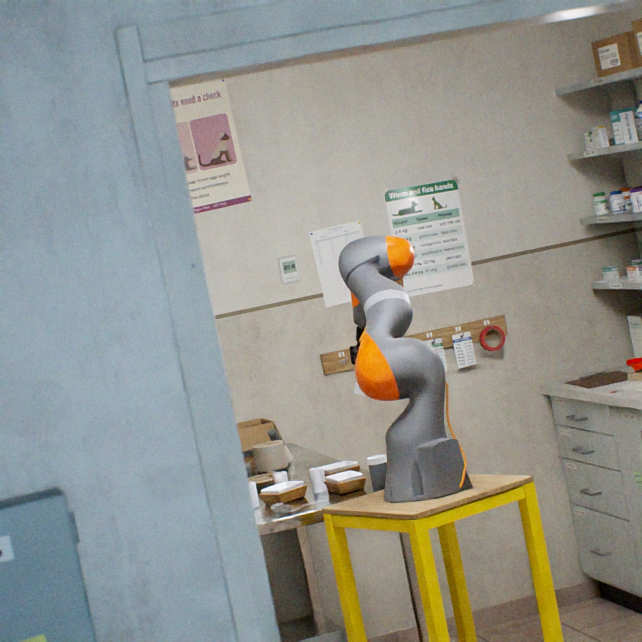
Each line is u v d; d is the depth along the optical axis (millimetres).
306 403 7164
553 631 5211
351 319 7201
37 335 2337
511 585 7388
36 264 2335
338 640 6552
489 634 7238
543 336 7398
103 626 2366
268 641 2415
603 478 7007
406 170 7244
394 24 2440
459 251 7303
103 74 2351
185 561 2390
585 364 7445
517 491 5165
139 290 2368
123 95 2358
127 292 2364
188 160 7030
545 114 7382
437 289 7284
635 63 6664
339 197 7180
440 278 7286
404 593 7278
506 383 7363
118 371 2364
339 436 7199
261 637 2413
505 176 7345
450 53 7278
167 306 2378
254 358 7110
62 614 2277
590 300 7445
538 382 7397
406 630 7274
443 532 5543
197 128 7035
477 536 7347
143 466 2374
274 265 7122
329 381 7185
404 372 5162
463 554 7335
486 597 7363
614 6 2579
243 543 2405
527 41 7357
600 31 7396
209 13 2373
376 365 5176
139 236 2367
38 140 2332
